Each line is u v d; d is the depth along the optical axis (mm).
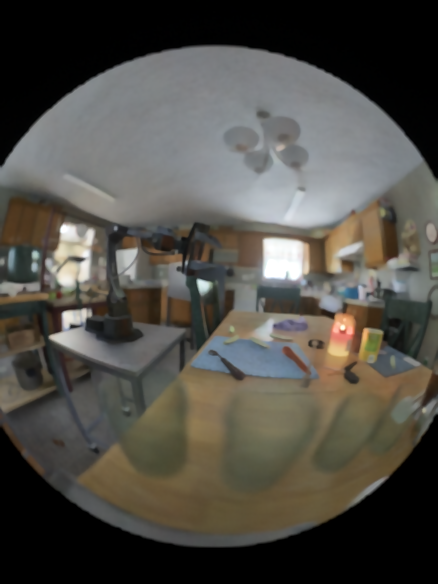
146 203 2843
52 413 586
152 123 919
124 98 467
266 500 71
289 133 602
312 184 1772
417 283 832
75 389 997
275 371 390
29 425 297
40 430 350
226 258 4051
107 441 621
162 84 425
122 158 1392
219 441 178
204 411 246
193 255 456
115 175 1732
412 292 929
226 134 767
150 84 389
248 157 997
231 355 493
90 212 2834
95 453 479
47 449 250
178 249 465
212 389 317
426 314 342
